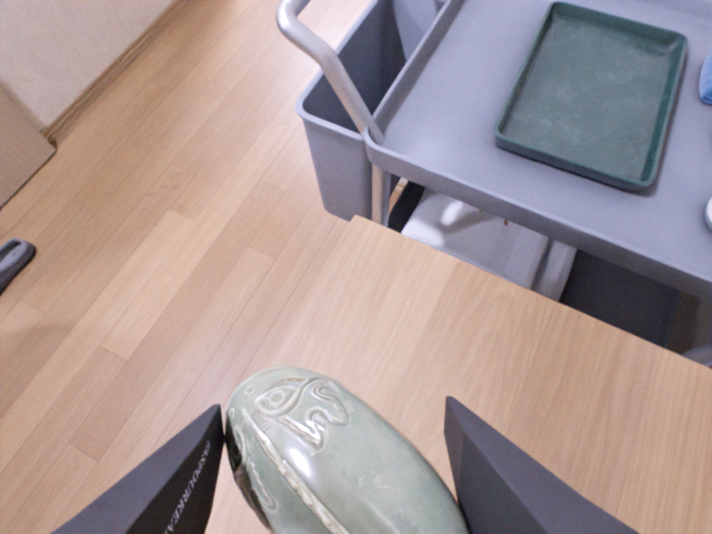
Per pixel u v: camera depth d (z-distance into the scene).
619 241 0.465
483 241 0.810
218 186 1.504
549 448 0.352
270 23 1.831
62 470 1.151
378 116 0.547
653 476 0.342
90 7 1.523
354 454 0.089
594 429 0.357
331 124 0.629
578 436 0.355
